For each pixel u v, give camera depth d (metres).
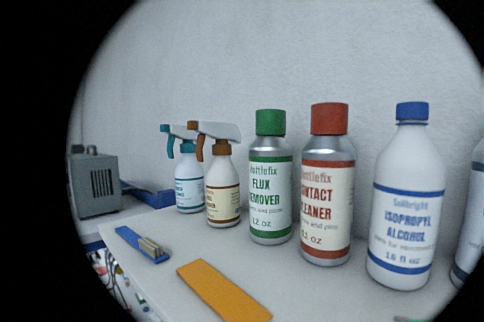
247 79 0.390
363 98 0.272
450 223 0.223
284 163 0.262
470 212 0.160
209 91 0.460
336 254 0.218
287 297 0.174
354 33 0.268
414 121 0.173
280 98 0.350
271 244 0.268
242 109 0.404
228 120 0.431
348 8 0.268
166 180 0.626
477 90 0.193
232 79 0.413
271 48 0.351
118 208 0.498
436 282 0.177
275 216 0.264
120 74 0.866
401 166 0.166
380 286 0.183
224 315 0.145
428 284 0.176
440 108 0.221
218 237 0.290
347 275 0.204
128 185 0.694
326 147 0.208
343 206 0.213
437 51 0.213
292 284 0.192
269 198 0.260
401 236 0.168
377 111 0.264
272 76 0.355
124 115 0.841
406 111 0.175
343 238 0.219
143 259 0.219
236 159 0.427
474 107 0.198
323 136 0.217
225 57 0.420
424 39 0.220
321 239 0.217
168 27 0.561
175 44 0.539
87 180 0.427
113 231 0.281
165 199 0.537
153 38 0.627
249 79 0.387
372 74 0.262
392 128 0.255
